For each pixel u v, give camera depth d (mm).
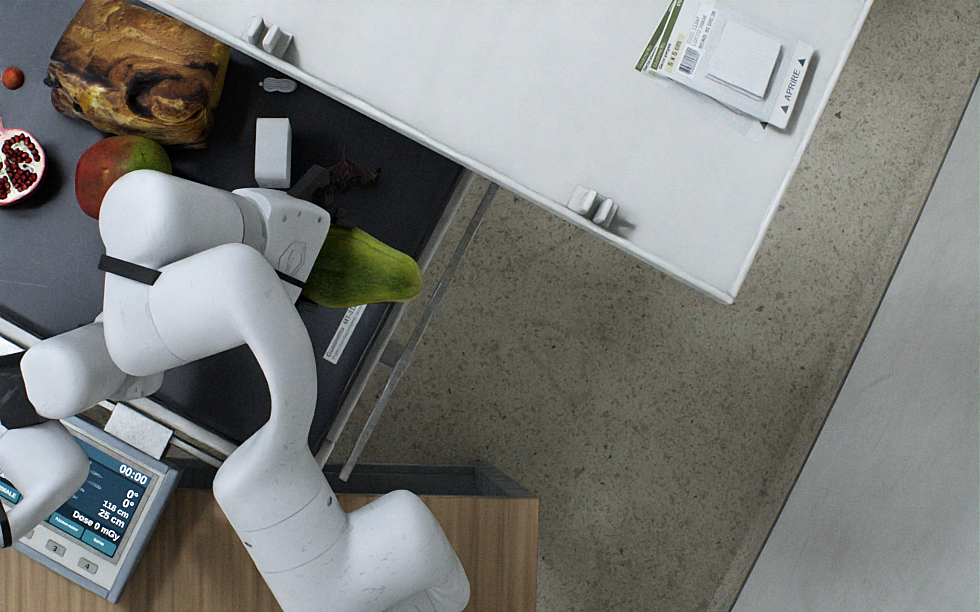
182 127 1476
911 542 1855
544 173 1014
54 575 1683
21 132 1495
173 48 1480
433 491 2300
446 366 2462
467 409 2461
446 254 2472
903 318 2333
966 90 2561
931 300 2242
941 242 2325
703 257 1022
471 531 1735
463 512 1735
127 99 1456
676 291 2507
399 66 1008
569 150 1017
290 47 1002
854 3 1044
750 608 2342
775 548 2380
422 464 2334
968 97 2529
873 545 1978
